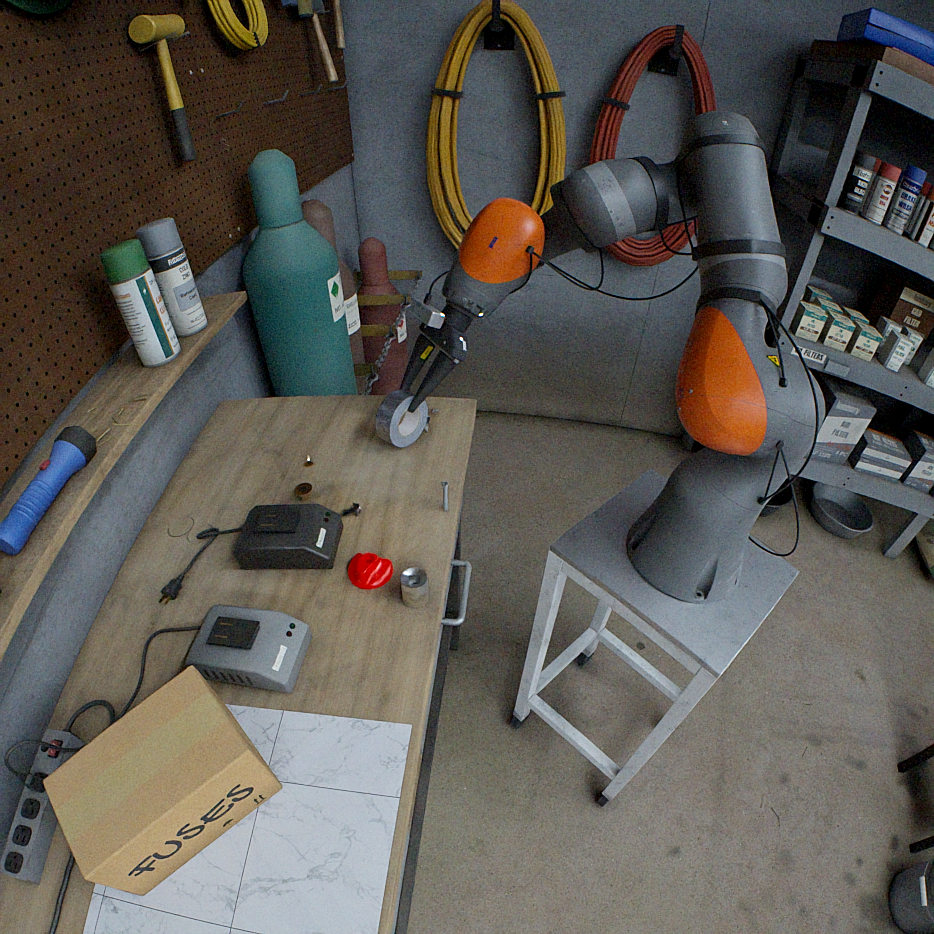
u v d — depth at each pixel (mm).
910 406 1687
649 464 2239
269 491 911
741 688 1754
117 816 532
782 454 625
